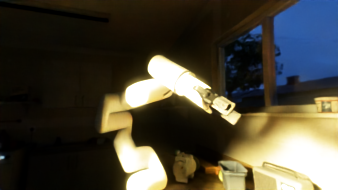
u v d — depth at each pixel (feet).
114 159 10.741
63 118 10.261
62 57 10.524
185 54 8.548
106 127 2.685
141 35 9.201
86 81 9.725
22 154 8.235
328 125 3.018
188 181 4.247
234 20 5.178
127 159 2.615
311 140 3.245
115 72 11.183
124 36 9.323
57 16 7.610
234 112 1.610
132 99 2.022
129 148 2.704
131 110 11.227
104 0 6.497
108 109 2.495
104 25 8.225
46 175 8.275
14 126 9.711
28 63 10.100
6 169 7.439
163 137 11.605
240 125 4.851
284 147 3.698
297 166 3.476
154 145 9.511
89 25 8.256
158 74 1.854
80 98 9.580
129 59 11.479
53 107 9.247
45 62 9.342
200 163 5.195
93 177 8.715
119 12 7.196
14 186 7.774
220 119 5.716
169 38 9.591
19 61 10.013
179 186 3.978
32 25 8.425
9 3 6.550
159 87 1.970
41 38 9.772
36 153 8.135
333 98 2.940
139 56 11.665
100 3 6.668
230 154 5.263
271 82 4.300
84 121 10.505
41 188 8.199
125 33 8.983
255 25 4.836
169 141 10.844
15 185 7.844
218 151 5.836
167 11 7.127
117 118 2.792
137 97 1.937
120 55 11.356
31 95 9.998
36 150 8.603
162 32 8.885
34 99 9.736
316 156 3.183
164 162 5.696
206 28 6.672
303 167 3.380
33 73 10.111
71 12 6.983
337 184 2.938
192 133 7.703
